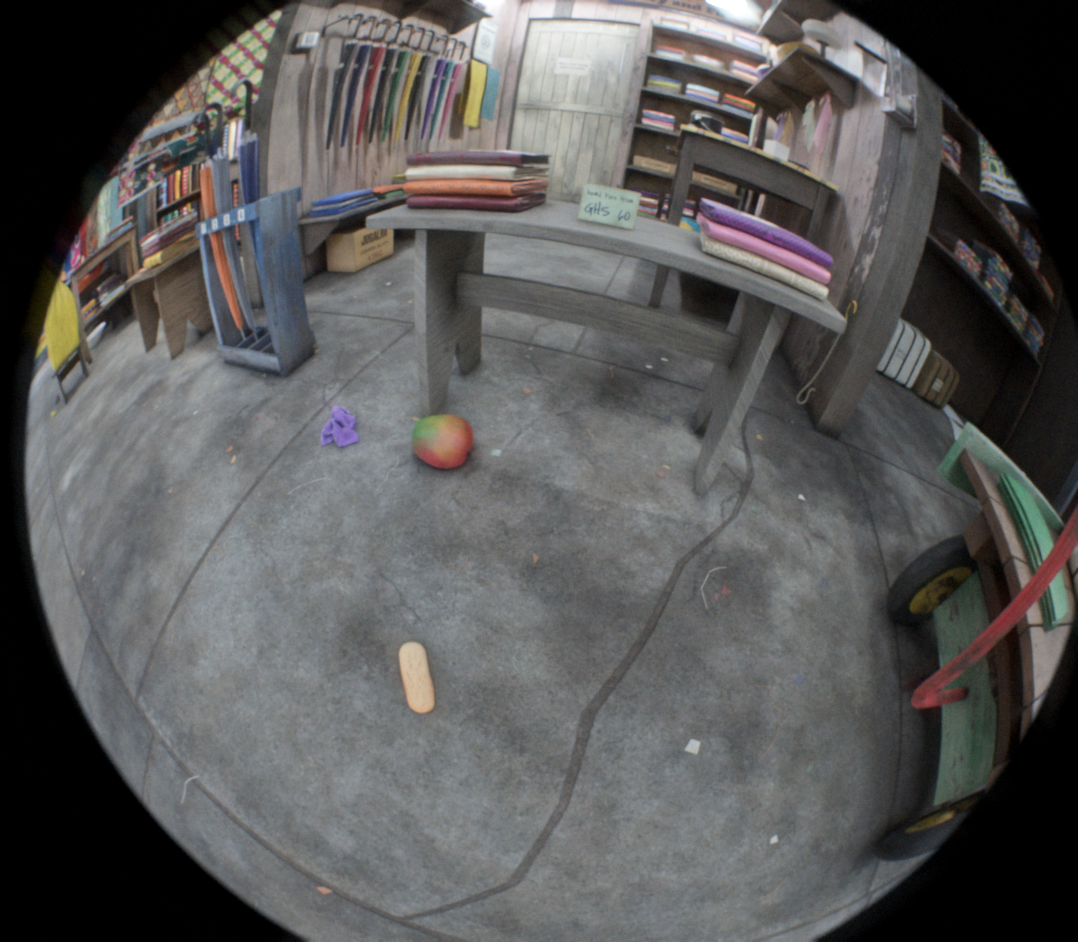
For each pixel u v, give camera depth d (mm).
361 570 567
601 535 683
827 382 980
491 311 1243
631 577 630
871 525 779
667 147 1016
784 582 646
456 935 173
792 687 496
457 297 753
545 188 628
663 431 906
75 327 548
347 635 487
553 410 906
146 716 226
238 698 356
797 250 454
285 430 754
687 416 963
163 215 1191
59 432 498
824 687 490
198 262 870
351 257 1430
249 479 643
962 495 971
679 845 316
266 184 896
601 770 406
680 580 634
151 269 657
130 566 404
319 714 390
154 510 518
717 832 326
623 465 810
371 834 280
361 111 1037
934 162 333
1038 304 648
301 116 811
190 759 229
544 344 1117
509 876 274
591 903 245
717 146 909
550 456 801
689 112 1993
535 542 656
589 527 692
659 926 201
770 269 483
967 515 885
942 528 811
